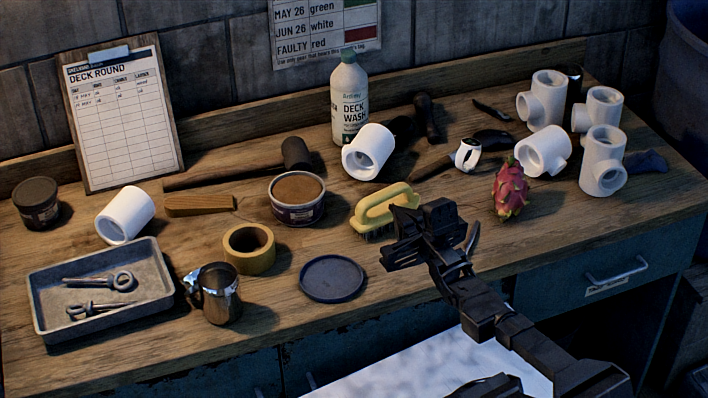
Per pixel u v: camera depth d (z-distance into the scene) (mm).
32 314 1402
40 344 1405
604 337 2273
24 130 1718
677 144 1989
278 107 1863
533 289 1650
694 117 1901
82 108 1685
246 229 1580
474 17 1971
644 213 1650
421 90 1979
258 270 1536
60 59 1643
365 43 1902
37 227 1647
